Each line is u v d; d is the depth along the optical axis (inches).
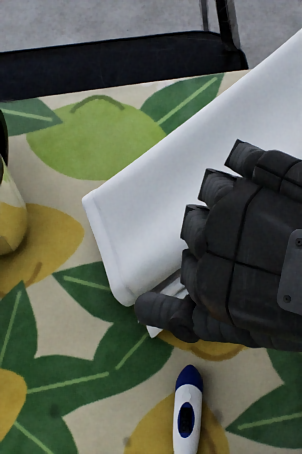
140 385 33.88
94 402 33.86
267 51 75.77
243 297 19.54
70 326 35.18
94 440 33.29
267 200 19.36
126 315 35.05
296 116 31.72
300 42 32.20
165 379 33.85
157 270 32.94
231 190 19.85
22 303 35.83
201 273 20.05
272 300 19.23
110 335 34.82
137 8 79.32
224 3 51.52
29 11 80.80
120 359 34.39
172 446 32.82
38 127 38.96
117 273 33.55
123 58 54.55
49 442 33.48
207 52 53.92
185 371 33.36
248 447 32.44
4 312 35.78
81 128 38.65
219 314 20.06
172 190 33.49
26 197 37.68
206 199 20.97
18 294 36.00
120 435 33.23
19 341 35.21
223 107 33.02
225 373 33.63
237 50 54.02
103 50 55.07
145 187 33.95
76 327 35.13
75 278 35.95
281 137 31.76
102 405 33.77
